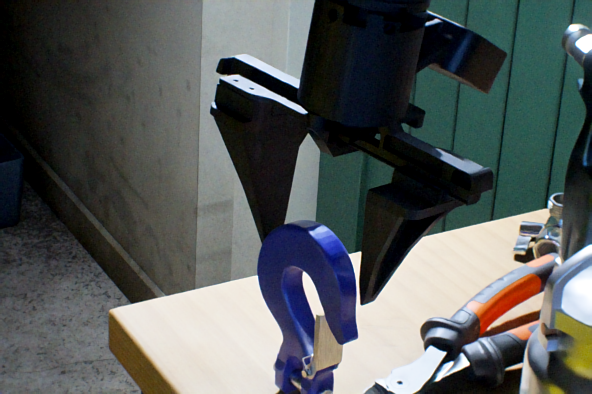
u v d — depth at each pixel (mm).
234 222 2248
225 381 875
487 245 1037
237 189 2225
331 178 2191
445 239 1041
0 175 2626
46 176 2744
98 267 2582
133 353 912
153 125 2287
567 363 672
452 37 815
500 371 871
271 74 822
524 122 1784
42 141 2751
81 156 2586
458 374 877
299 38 2111
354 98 762
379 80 760
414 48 765
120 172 2440
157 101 2257
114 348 940
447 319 903
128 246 2469
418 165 766
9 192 2652
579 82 730
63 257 2605
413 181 758
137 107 2329
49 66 2645
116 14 2335
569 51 737
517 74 1779
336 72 760
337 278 796
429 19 825
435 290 980
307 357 833
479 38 814
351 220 2162
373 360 903
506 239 1046
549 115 1740
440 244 1035
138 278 2436
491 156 1855
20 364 2311
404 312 953
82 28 2473
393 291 976
